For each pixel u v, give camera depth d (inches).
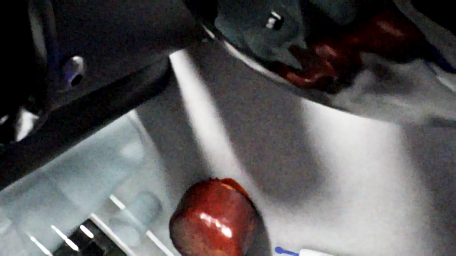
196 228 11.41
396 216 10.44
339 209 11.26
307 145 10.53
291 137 10.63
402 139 9.13
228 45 2.20
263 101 10.40
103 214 16.09
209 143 12.27
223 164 12.51
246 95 10.56
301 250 12.68
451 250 10.21
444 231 9.99
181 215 11.68
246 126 11.17
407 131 8.97
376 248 11.42
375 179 10.11
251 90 10.39
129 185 15.82
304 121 10.14
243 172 12.28
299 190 11.58
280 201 12.22
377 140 9.46
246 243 11.81
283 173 11.51
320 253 12.36
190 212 11.47
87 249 15.28
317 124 10.01
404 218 10.36
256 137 11.22
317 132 10.14
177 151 13.22
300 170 11.13
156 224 16.53
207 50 10.34
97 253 15.49
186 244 12.13
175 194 14.67
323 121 9.87
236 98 10.77
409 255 10.98
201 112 11.69
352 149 9.93
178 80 11.41
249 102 10.64
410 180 9.64
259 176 12.05
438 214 9.79
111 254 15.90
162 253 17.09
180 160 13.42
